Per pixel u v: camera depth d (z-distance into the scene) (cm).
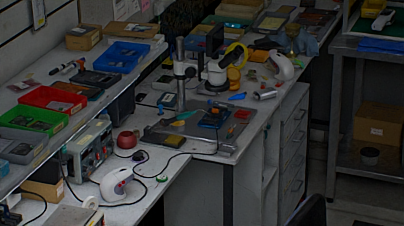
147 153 317.2
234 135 326.9
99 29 302.2
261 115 343.7
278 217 401.5
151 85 369.6
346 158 440.9
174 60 331.0
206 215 382.3
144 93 361.3
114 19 341.9
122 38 300.4
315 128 498.7
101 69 280.9
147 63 288.6
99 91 266.0
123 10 348.2
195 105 349.6
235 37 412.1
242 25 425.6
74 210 273.3
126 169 291.4
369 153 433.7
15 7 273.8
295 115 396.3
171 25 395.1
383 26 411.5
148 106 352.0
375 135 453.0
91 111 256.7
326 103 489.6
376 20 411.7
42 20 287.5
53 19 296.1
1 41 269.6
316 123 489.1
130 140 320.0
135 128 335.5
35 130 240.3
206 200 378.9
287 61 371.0
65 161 291.4
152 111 348.0
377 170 430.3
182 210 386.1
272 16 437.7
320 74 483.5
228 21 432.0
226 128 331.9
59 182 288.1
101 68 280.7
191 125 334.4
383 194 450.1
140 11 363.6
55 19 297.3
